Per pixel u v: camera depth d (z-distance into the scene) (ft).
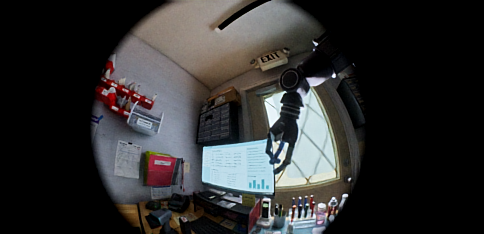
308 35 1.355
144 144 1.690
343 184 0.699
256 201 1.282
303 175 1.521
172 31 1.570
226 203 1.270
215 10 1.186
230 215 1.083
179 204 1.303
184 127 3.027
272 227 0.803
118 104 1.098
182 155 2.696
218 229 0.850
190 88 3.579
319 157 1.411
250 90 3.286
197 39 2.129
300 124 1.971
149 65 1.875
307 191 1.298
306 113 1.917
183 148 2.801
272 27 1.599
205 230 0.808
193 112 3.538
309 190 1.276
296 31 1.433
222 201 1.357
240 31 1.933
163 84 2.430
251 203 1.114
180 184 2.281
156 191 1.540
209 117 3.494
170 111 2.618
